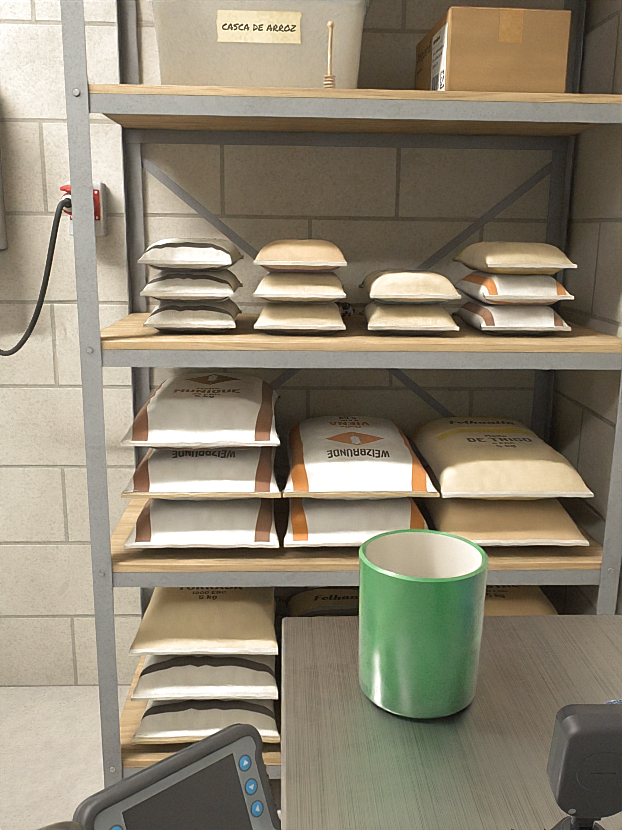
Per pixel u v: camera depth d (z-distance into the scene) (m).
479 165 1.799
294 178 1.789
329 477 1.498
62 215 1.788
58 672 2.049
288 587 2.020
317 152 1.778
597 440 1.653
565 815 0.410
